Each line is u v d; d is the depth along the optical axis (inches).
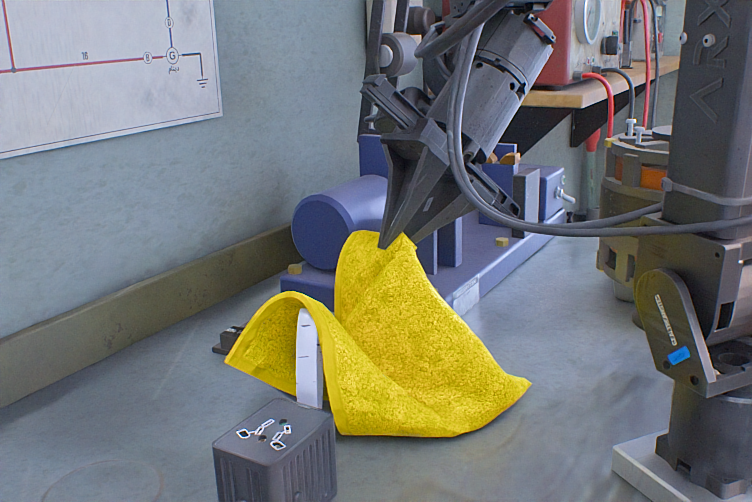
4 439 19.94
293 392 21.62
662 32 64.23
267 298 29.71
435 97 26.97
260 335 20.36
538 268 32.12
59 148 22.93
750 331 15.59
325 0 34.03
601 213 22.24
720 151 14.13
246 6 29.48
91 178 24.14
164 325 26.96
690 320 14.79
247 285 30.81
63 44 22.31
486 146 20.90
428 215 20.99
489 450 18.80
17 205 21.93
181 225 27.98
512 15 21.26
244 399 21.78
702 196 14.65
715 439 15.34
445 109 20.80
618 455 17.35
